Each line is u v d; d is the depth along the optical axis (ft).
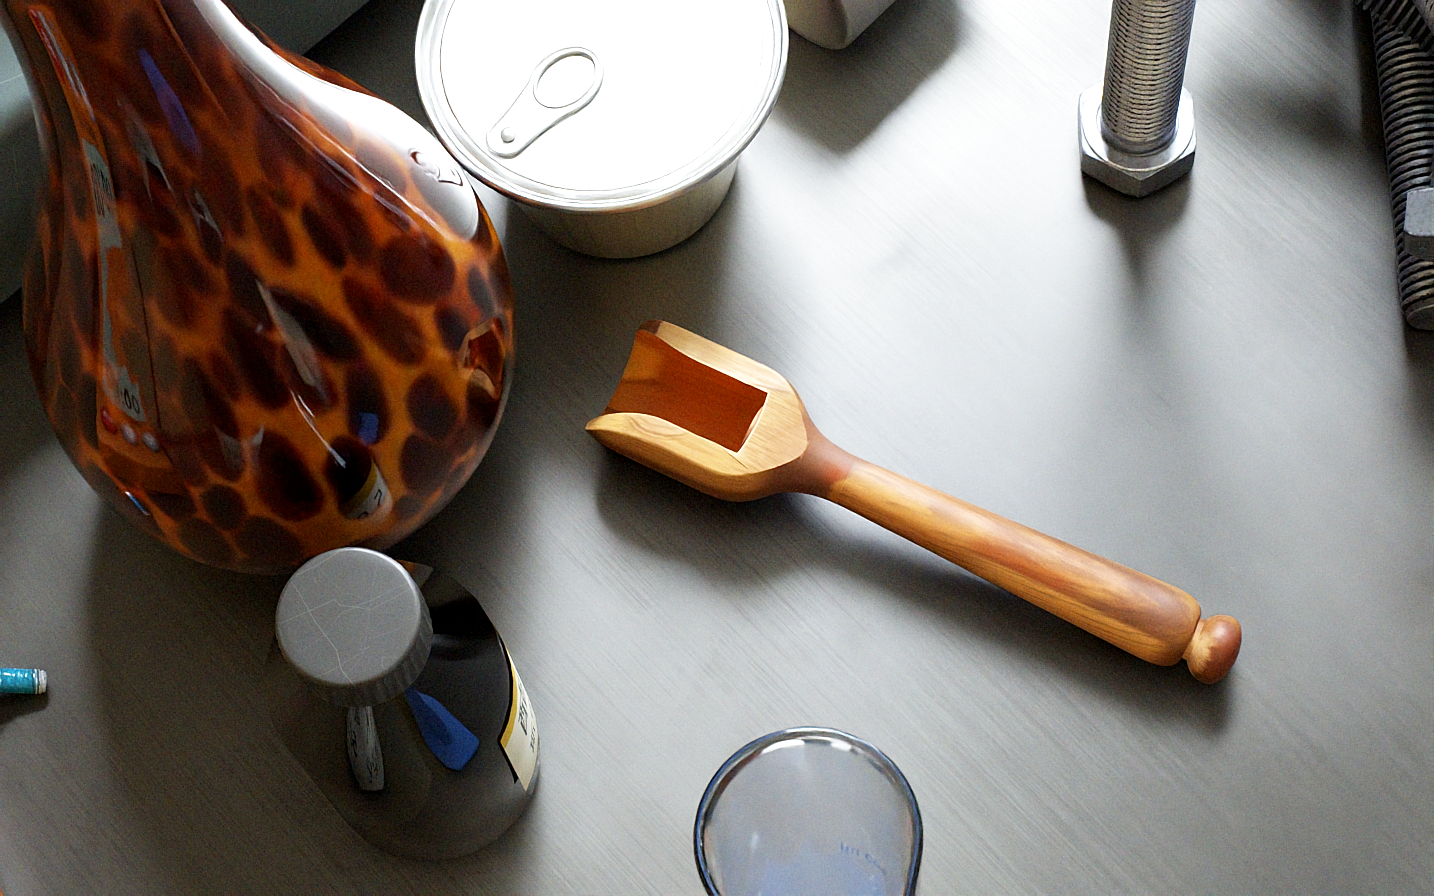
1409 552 1.979
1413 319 2.025
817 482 2.003
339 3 2.228
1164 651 1.928
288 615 1.711
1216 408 2.049
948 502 1.982
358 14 2.305
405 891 1.987
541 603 2.065
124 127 1.576
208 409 1.781
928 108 2.190
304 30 2.220
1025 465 2.054
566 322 2.159
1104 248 2.117
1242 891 1.895
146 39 1.515
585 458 2.109
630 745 2.009
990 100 2.185
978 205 2.149
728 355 2.032
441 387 1.859
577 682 2.035
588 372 2.138
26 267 1.855
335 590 1.713
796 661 2.017
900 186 2.165
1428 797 1.901
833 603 2.031
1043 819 1.940
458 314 1.857
